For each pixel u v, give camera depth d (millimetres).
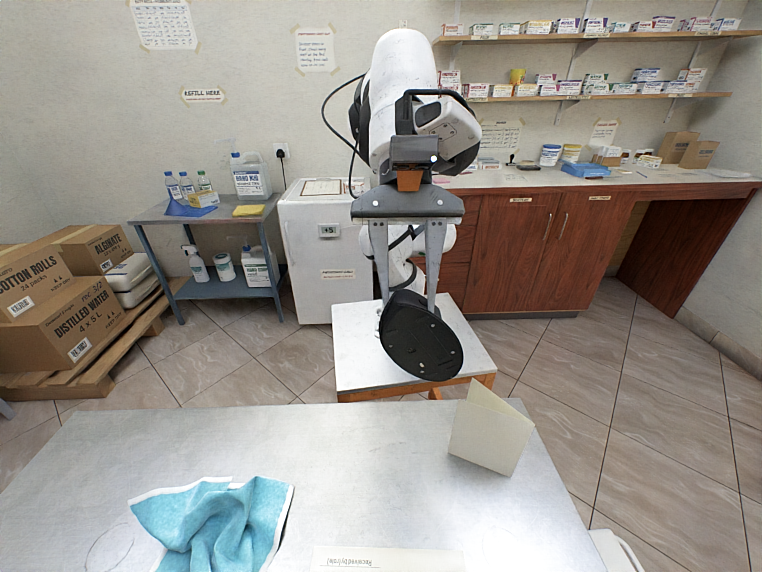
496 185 1489
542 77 1629
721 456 1244
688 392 1505
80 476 511
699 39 1593
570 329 1911
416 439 555
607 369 1636
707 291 1794
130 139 1843
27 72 1657
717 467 1208
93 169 1930
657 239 2056
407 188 326
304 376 1631
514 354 1740
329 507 467
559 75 1721
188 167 1936
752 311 1585
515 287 1790
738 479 1171
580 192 1500
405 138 263
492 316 1985
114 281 1854
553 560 410
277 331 1942
